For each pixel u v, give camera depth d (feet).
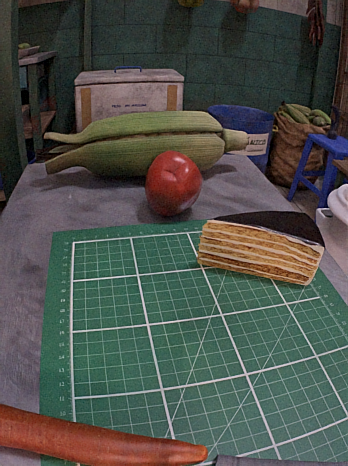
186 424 0.526
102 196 1.199
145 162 1.220
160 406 0.555
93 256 0.899
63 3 5.188
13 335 0.673
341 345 0.667
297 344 0.676
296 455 0.466
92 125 1.186
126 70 5.820
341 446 0.468
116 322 0.716
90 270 0.852
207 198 1.213
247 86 6.904
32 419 0.443
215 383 0.599
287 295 0.801
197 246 0.954
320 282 0.842
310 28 5.799
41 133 4.983
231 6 5.748
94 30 5.688
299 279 0.826
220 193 1.250
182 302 0.775
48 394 0.554
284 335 0.697
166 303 0.771
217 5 5.711
